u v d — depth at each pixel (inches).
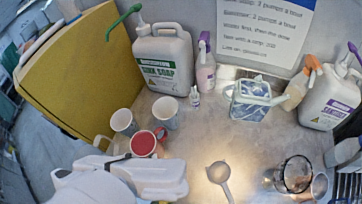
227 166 14.16
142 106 21.77
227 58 19.32
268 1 10.11
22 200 23.94
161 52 15.04
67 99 13.46
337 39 7.79
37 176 47.40
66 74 12.63
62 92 12.60
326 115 11.01
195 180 14.45
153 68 17.82
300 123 15.13
